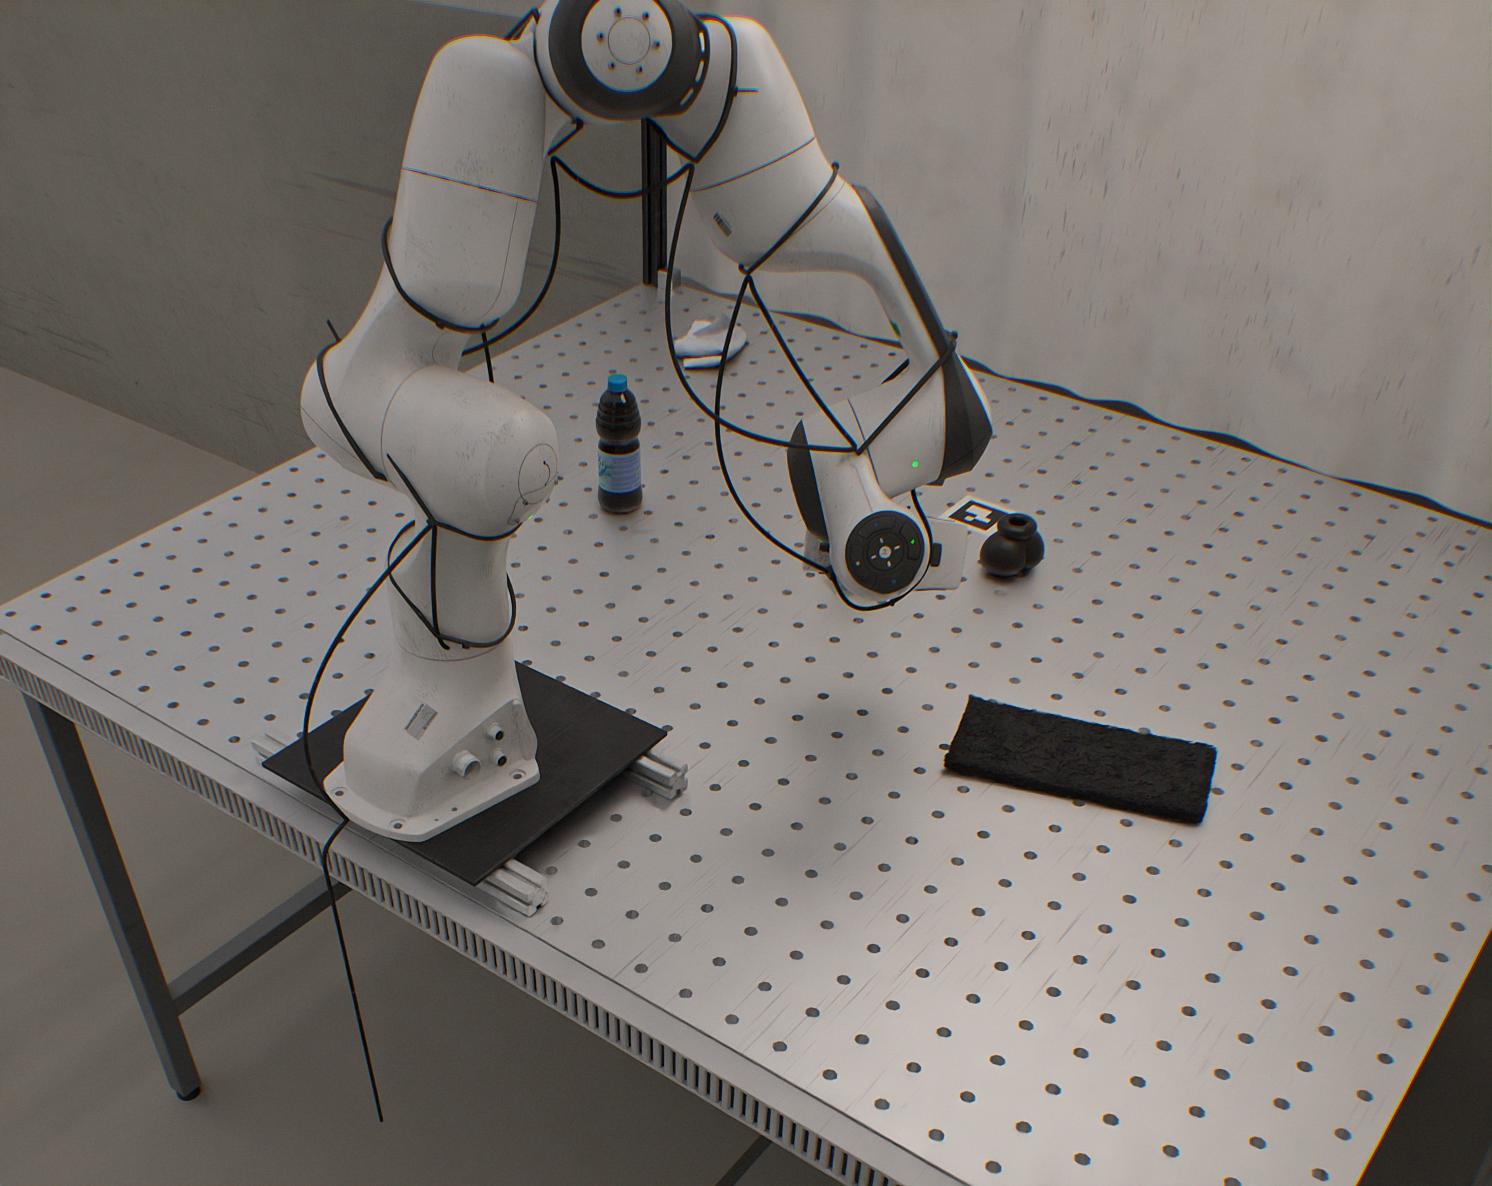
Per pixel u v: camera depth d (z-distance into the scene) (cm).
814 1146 119.1
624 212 267.5
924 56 196.9
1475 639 165.5
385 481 124.9
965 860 140.2
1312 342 185.5
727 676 162.9
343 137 300.2
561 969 131.2
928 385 126.6
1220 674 161.2
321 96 297.3
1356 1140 115.8
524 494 119.0
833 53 205.9
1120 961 130.3
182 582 178.8
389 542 184.9
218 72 311.6
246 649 168.2
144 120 335.7
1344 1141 115.8
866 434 128.1
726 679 162.5
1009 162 198.7
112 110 340.8
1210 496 189.4
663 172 230.9
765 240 118.8
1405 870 138.1
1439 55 157.7
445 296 115.7
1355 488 190.7
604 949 132.5
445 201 112.5
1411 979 128.1
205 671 165.2
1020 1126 118.3
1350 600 171.5
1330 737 152.8
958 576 142.1
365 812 139.9
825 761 151.6
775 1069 122.0
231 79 310.5
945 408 126.6
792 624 170.0
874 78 202.5
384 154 295.9
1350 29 162.9
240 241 339.3
